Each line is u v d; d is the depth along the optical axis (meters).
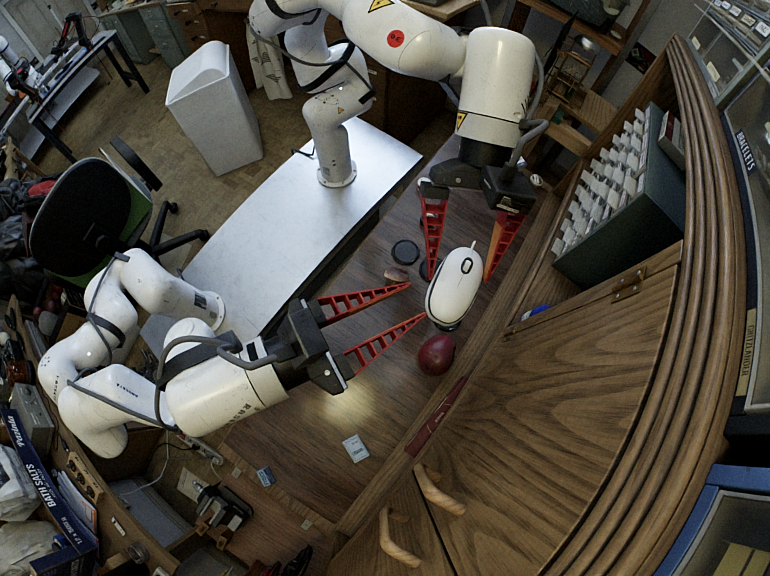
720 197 0.114
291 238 0.880
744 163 0.102
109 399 0.290
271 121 1.668
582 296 0.291
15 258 0.669
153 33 1.327
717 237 0.115
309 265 0.862
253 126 1.445
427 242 0.382
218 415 0.284
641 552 0.064
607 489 0.111
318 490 0.613
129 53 1.783
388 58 0.261
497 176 0.271
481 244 0.763
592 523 0.103
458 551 0.186
